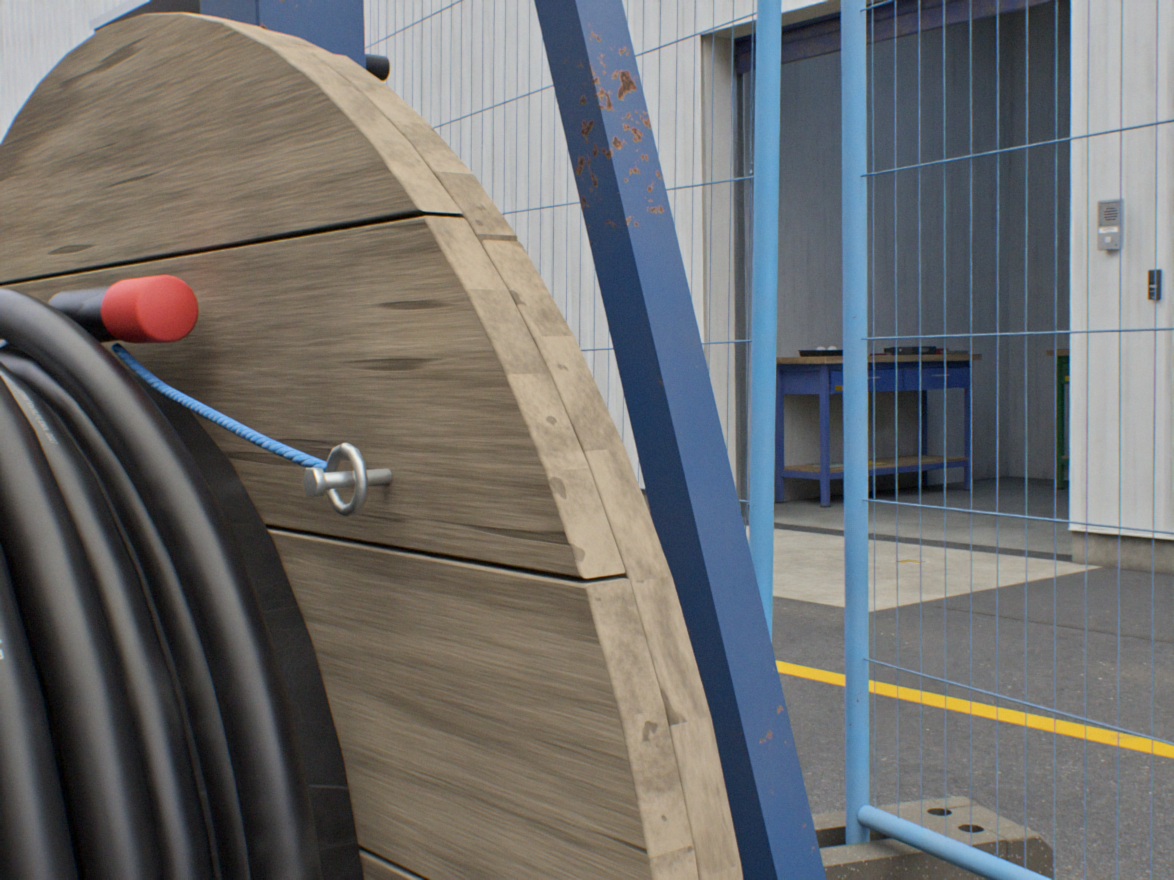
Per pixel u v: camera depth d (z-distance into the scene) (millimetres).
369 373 690
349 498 711
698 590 1073
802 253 8789
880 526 7400
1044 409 9979
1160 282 5630
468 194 678
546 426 598
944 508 2066
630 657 568
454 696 646
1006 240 10119
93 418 758
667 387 1074
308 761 712
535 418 597
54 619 631
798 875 1060
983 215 9939
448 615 646
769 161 2155
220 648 659
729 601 1070
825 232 8915
